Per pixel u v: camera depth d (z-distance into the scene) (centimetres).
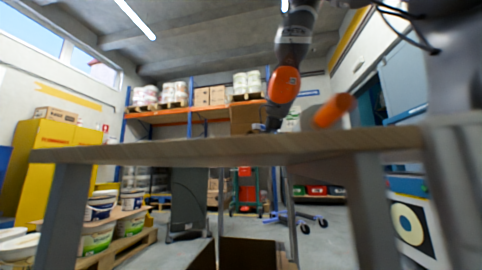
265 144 21.2
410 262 134.3
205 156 22.8
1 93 228.0
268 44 390.0
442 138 18.0
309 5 58.6
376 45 241.4
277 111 63.0
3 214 207.8
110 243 149.8
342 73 354.5
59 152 28.7
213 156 22.6
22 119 246.0
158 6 301.1
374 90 400.5
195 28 320.8
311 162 44.2
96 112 352.3
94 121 347.2
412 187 116.4
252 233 201.3
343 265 132.0
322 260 139.7
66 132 258.6
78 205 32.6
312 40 367.9
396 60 199.4
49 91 278.4
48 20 283.4
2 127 227.1
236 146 22.0
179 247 168.5
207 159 28.4
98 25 337.7
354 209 22.1
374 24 243.0
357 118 332.2
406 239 125.4
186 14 317.6
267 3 284.2
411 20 36.9
